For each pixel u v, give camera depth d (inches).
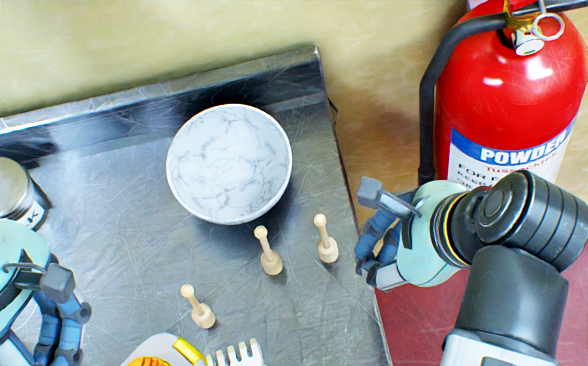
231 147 45.45
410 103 51.74
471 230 30.11
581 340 74.74
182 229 44.95
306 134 45.96
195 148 44.92
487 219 29.02
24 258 30.04
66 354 32.13
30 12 38.74
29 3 38.24
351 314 42.77
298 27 43.25
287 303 43.23
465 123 41.12
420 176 48.32
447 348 26.86
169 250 44.66
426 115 42.68
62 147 46.21
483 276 27.98
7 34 39.72
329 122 46.05
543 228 28.25
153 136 46.57
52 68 42.42
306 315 42.96
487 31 37.95
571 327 75.14
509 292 27.37
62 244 45.29
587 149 62.01
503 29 38.37
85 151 46.64
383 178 59.82
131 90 44.10
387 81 49.14
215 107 44.04
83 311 32.34
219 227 44.79
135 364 42.01
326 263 43.68
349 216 44.34
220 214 44.14
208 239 44.65
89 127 45.04
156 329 43.44
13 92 43.51
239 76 43.81
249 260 44.10
